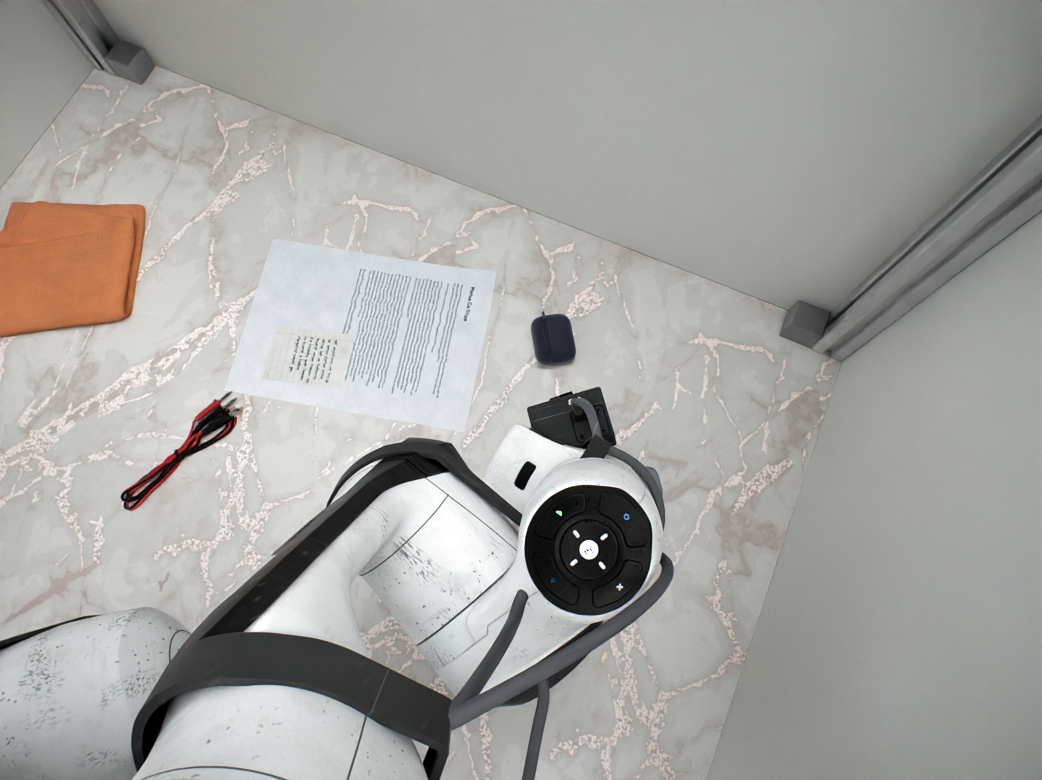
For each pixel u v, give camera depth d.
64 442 0.809
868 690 0.471
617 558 0.370
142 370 0.836
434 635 0.408
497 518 0.439
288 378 0.830
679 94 0.612
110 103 0.957
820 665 0.556
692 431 0.807
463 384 0.826
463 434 0.808
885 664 0.464
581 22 0.586
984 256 0.574
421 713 0.254
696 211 0.752
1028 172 0.486
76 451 0.806
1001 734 0.338
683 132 0.652
